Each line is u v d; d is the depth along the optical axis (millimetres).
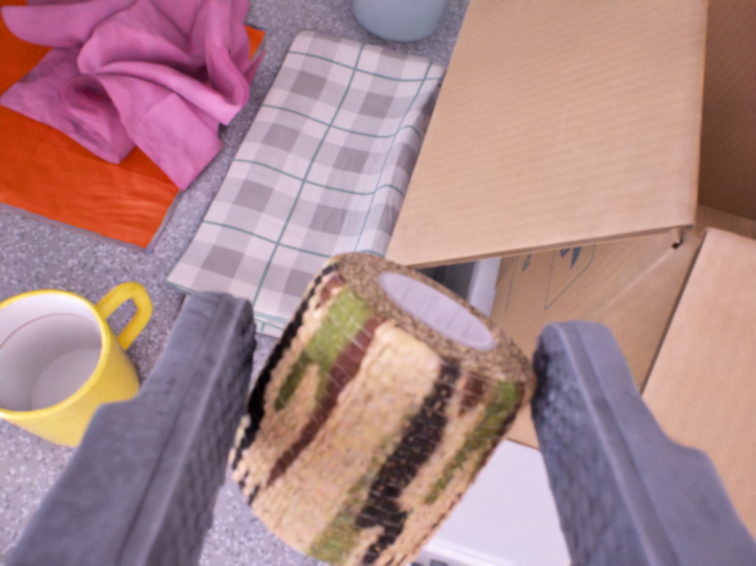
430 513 111
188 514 82
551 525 501
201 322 104
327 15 648
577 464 97
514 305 483
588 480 92
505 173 327
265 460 112
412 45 644
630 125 291
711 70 524
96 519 71
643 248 270
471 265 654
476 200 330
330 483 106
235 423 109
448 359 100
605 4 354
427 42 648
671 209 251
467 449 106
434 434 101
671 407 244
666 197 256
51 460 421
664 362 242
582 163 297
